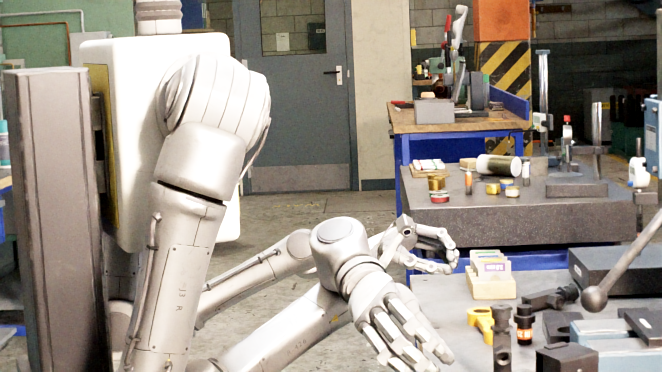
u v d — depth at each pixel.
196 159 1.184
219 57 1.289
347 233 1.341
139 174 1.303
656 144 1.413
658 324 1.468
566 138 3.059
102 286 1.356
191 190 1.186
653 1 11.808
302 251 1.683
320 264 1.351
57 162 1.318
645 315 1.517
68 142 1.320
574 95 12.035
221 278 1.692
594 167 3.077
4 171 4.201
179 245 1.205
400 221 1.340
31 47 5.721
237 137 1.204
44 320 1.333
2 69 5.320
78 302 1.347
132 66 1.284
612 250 2.044
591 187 3.021
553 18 11.926
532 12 8.194
